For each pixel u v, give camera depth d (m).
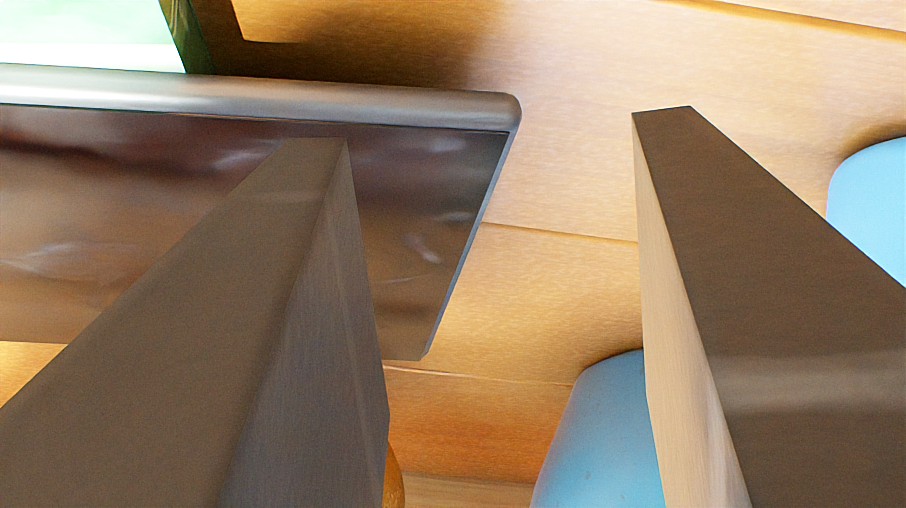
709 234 0.059
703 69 0.478
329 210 0.063
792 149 0.521
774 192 0.060
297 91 0.444
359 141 0.454
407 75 0.485
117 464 0.053
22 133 0.454
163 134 0.453
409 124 0.447
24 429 0.055
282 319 0.058
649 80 0.484
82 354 0.057
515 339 0.678
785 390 0.053
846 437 0.051
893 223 0.498
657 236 0.062
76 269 0.540
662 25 0.457
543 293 0.633
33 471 0.053
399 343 0.595
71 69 0.442
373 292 0.552
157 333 0.058
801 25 0.456
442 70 0.482
